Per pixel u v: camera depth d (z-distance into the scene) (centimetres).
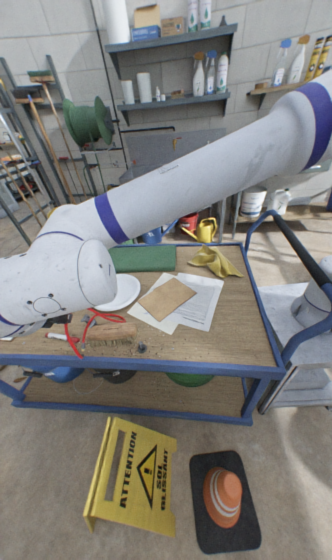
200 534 86.4
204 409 93.7
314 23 179.9
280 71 187.9
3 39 203.7
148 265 94.6
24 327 34.0
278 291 102.9
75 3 184.8
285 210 256.2
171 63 198.8
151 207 35.0
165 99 214.7
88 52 200.7
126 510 64.2
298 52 189.2
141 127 232.4
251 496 92.6
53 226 32.7
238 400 95.4
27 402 101.9
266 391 101.4
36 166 249.1
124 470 66.8
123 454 67.8
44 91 222.5
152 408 95.7
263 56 191.6
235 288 82.4
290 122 32.8
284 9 176.5
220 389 99.5
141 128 233.0
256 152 33.4
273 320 89.9
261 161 34.2
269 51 189.7
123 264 96.8
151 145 241.3
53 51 203.4
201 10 168.7
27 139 237.6
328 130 32.2
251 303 75.6
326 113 31.3
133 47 178.9
